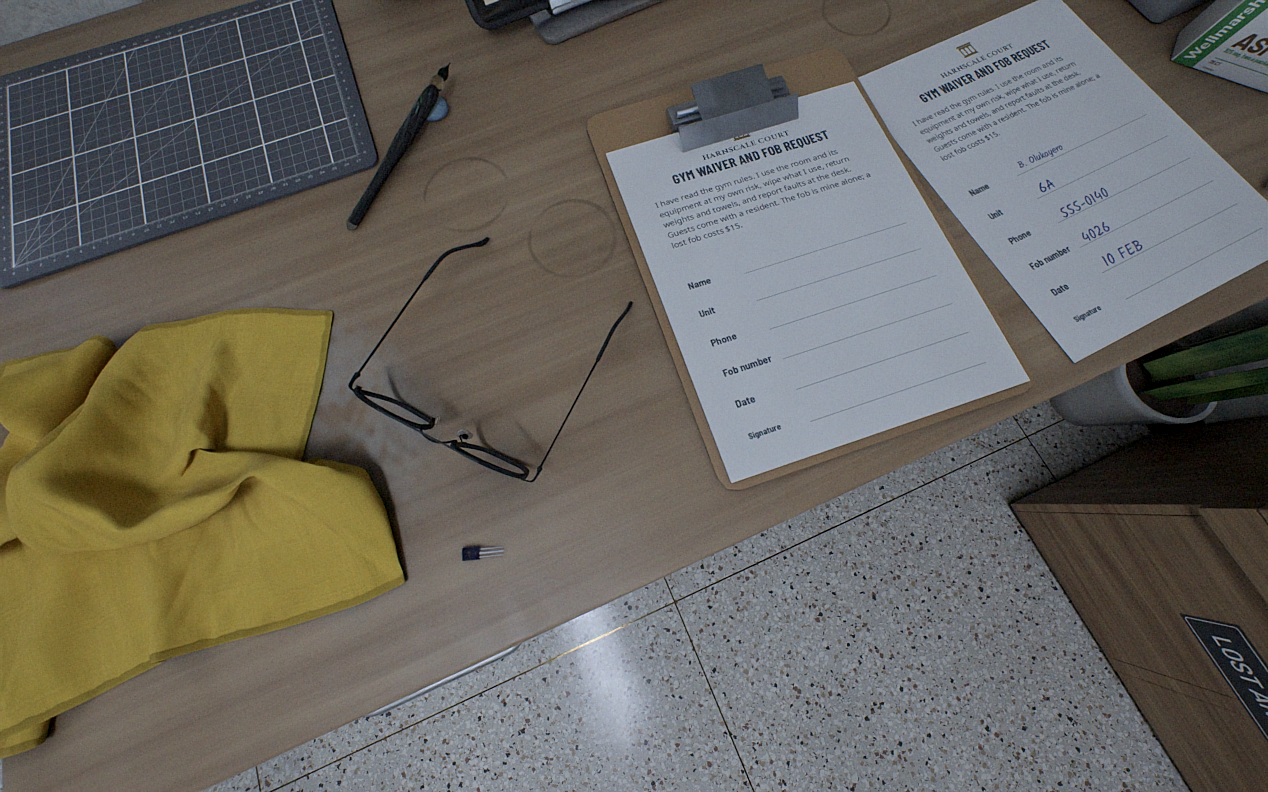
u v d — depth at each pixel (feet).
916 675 2.997
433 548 0.925
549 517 0.936
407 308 1.067
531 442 0.978
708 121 1.122
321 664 0.873
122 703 0.862
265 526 0.905
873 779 2.851
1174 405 2.882
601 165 1.150
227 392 1.006
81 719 0.856
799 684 2.996
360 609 0.897
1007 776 2.842
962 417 0.974
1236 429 2.738
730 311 1.030
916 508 3.273
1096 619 2.880
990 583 3.134
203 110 1.220
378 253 1.107
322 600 0.896
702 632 3.088
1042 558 3.170
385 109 1.222
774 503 0.935
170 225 1.127
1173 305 1.029
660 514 0.934
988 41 1.241
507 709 2.990
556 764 2.904
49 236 1.125
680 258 1.068
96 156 1.187
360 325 1.057
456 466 0.967
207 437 0.944
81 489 0.847
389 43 1.284
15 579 0.913
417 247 1.109
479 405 1.002
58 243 1.120
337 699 0.857
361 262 1.101
